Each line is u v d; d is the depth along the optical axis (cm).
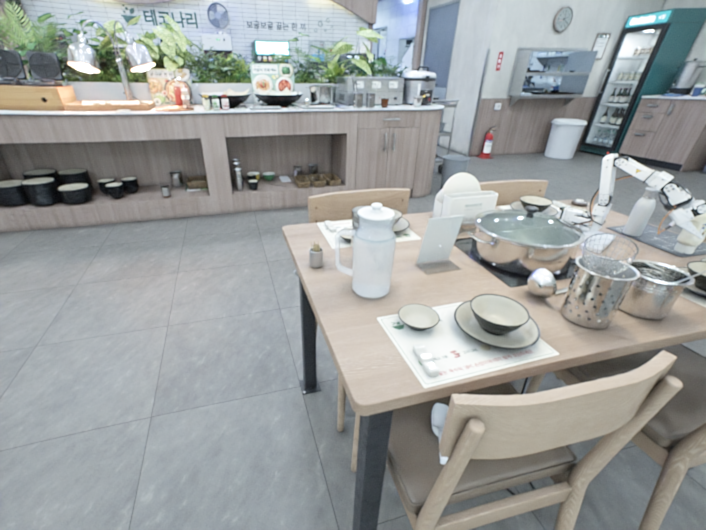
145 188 348.6
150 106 298.1
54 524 110.2
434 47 634.2
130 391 153.4
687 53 527.2
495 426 53.4
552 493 79.3
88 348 176.5
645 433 91.2
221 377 161.0
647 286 77.5
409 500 73.4
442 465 79.2
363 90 346.7
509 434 54.4
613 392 55.1
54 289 222.7
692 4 521.8
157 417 142.2
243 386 156.6
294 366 167.5
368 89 347.5
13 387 155.4
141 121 286.1
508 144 592.8
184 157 354.5
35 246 275.2
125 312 202.5
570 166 531.8
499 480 77.4
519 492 119.0
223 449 130.7
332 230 120.2
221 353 174.4
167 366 166.4
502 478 77.8
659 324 79.3
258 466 125.3
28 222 298.9
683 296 89.4
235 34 582.6
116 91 326.3
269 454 129.2
